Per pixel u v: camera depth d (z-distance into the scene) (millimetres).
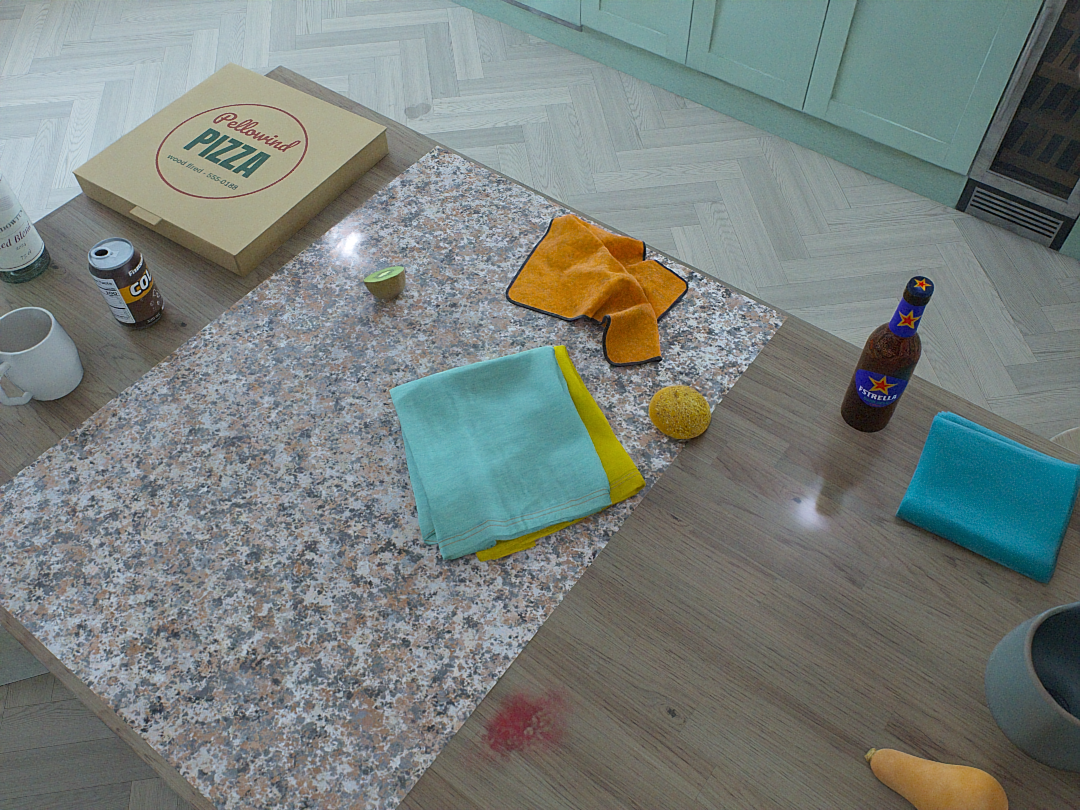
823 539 1047
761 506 1074
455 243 1340
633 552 1040
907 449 1119
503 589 1015
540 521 1054
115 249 1180
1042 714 818
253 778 899
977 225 2672
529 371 1166
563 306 1260
